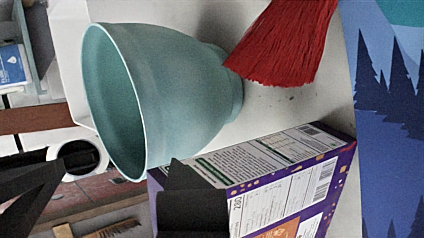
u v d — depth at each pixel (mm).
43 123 2254
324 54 232
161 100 244
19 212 143
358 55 206
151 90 239
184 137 265
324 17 157
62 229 1447
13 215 142
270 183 195
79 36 1325
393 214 215
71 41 1313
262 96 299
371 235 234
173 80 249
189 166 195
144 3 871
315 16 161
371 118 212
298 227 243
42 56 1435
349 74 219
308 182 218
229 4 299
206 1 325
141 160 347
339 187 246
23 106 2282
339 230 265
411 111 187
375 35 192
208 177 186
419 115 184
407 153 196
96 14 807
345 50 216
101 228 1557
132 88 385
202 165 197
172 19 389
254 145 218
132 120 383
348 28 206
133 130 379
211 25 330
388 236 222
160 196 99
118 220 1596
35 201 149
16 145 2316
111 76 372
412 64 179
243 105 326
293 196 216
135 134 376
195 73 263
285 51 168
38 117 2216
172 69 251
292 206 222
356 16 199
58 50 1296
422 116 182
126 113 384
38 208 151
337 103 235
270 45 177
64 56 1309
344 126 235
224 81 291
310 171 212
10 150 2262
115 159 351
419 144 188
